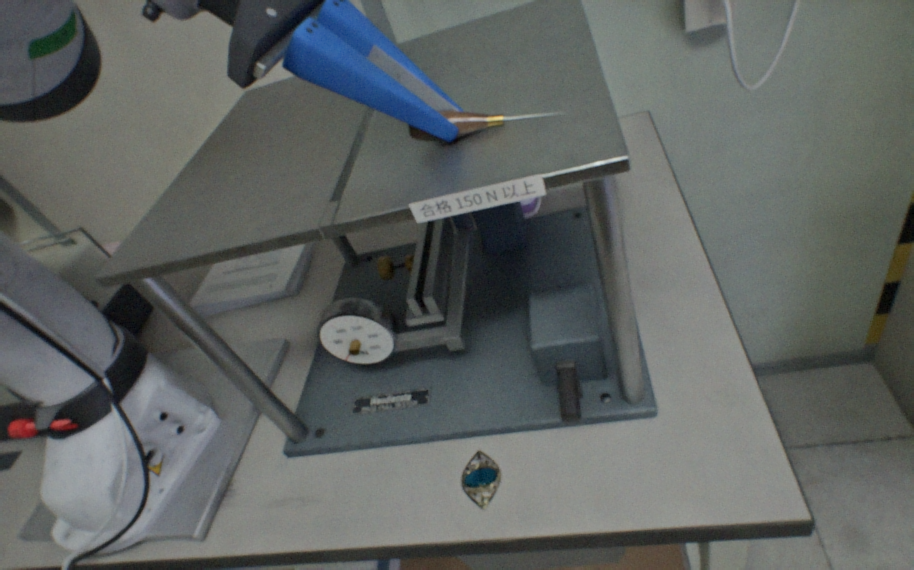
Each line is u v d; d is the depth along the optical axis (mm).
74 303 555
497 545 486
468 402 577
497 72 467
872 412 1267
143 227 461
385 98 363
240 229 404
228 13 339
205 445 647
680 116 924
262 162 484
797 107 902
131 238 453
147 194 1106
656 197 747
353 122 486
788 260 1136
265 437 651
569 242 711
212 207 447
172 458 633
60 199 1127
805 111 906
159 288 446
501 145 375
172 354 801
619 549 1020
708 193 1030
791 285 1186
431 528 507
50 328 525
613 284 407
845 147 948
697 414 507
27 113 365
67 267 786
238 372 522
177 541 577
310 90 587
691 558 1050
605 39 842
